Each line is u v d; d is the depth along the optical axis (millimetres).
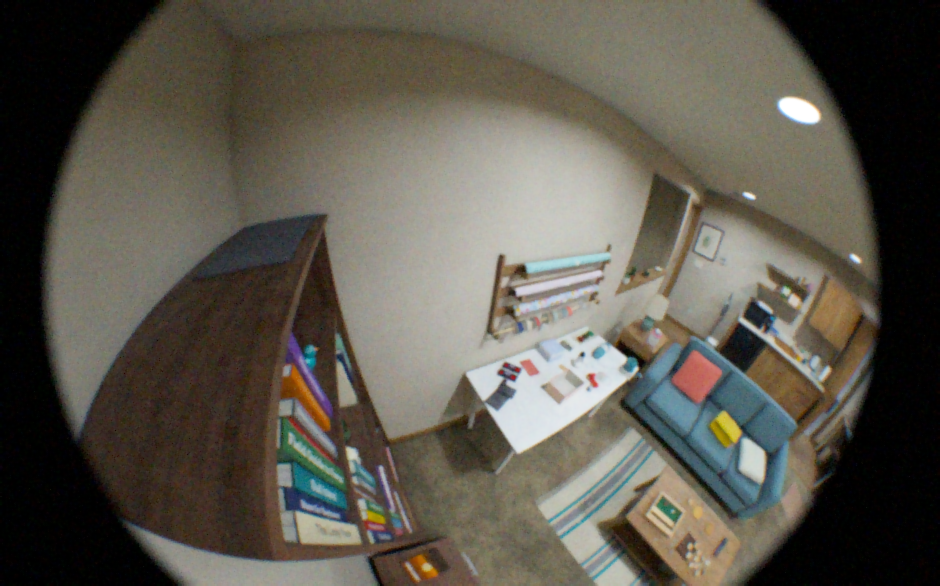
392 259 855
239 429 95
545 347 1505
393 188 728
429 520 1029
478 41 515
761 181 699
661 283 2593
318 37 356
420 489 1235
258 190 526
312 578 185
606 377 1354
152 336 124
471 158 784
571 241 1244
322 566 259
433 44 505
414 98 595
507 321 1337
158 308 166
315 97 469
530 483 1291
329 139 559
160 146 143
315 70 420
